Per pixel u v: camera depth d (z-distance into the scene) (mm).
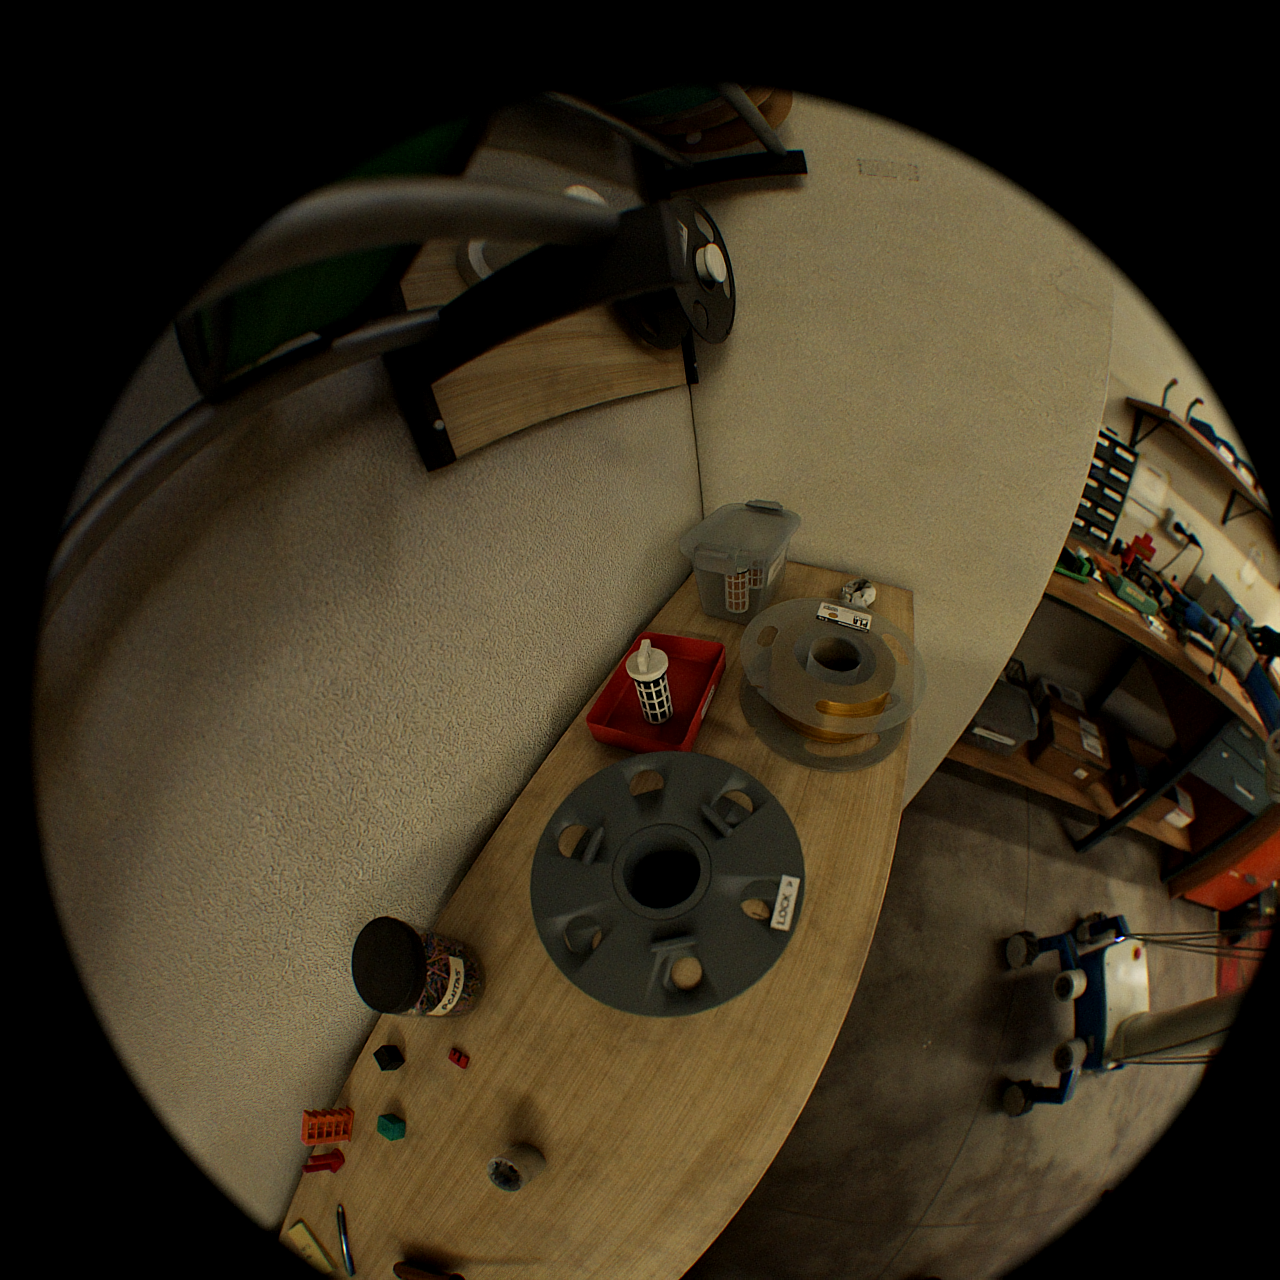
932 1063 612
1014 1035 562
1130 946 361
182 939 80
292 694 168
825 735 356
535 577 347
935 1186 329
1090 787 787
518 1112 187
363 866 243
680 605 546
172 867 84
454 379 167
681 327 309
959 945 807
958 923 849
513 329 103
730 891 234
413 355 120
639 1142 171
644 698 378
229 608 112
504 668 349
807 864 298
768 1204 440
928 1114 511
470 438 204
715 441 505
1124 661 705
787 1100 181
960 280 137
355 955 193
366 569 194
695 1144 167
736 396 428
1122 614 350
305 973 182
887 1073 636
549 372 229
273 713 157
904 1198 338
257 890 149
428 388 147
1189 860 422
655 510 494
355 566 185
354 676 210
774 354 351
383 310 91
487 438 217
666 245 60
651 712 393
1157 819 581
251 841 147
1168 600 338
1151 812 592
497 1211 116
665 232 55
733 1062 208
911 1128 499
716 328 276
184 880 92
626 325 266
